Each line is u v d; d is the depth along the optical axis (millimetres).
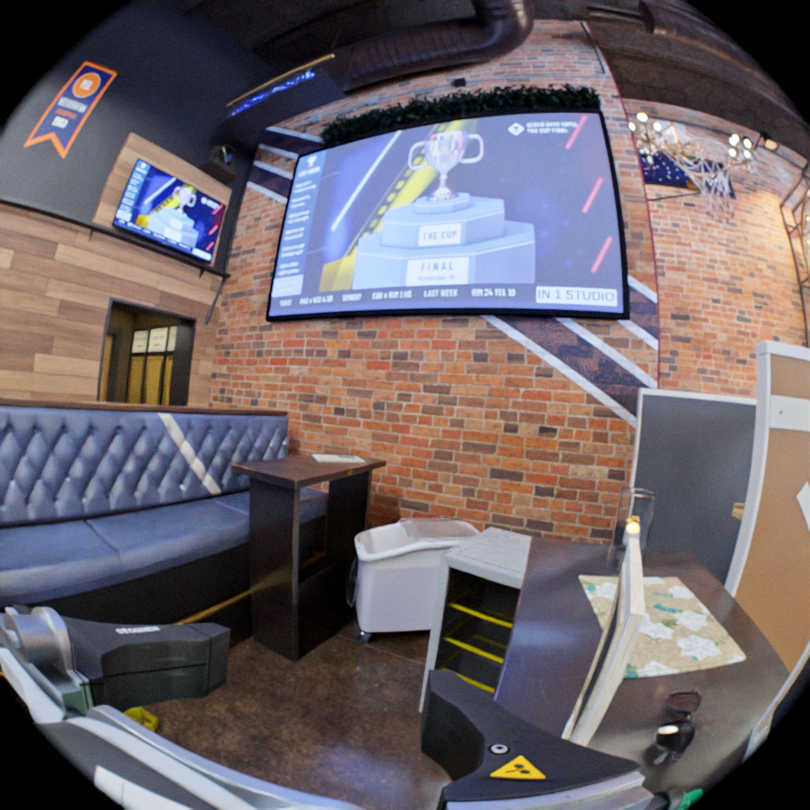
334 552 2305
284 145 3195
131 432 1485
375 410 2616
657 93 2623
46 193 1417
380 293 2563
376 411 2613
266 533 1622
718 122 2435
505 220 2226
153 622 1198
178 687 82
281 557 1583
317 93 2157
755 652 271
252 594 1661
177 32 1703
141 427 1546
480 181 2298
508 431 2250
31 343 1629
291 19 2284
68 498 1124
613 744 218
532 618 514
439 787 827
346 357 2730
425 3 2153
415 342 2518
